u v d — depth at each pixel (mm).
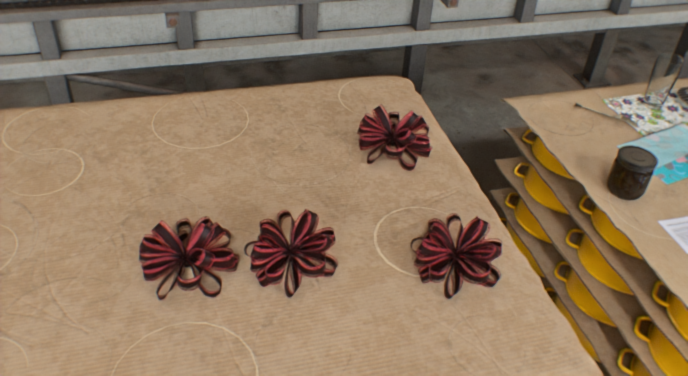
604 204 1432
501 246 1036
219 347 911
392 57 3520
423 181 1227
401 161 1245
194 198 1158
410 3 2523
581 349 952
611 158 1570
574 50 3689
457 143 2908
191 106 1394
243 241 1079
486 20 2643
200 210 1134
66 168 1208
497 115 3108
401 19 2556
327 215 1139
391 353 917
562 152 1580
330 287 1008
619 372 1502
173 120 1349
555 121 1688
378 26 2549
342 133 1340
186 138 1301
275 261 993
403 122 1263
